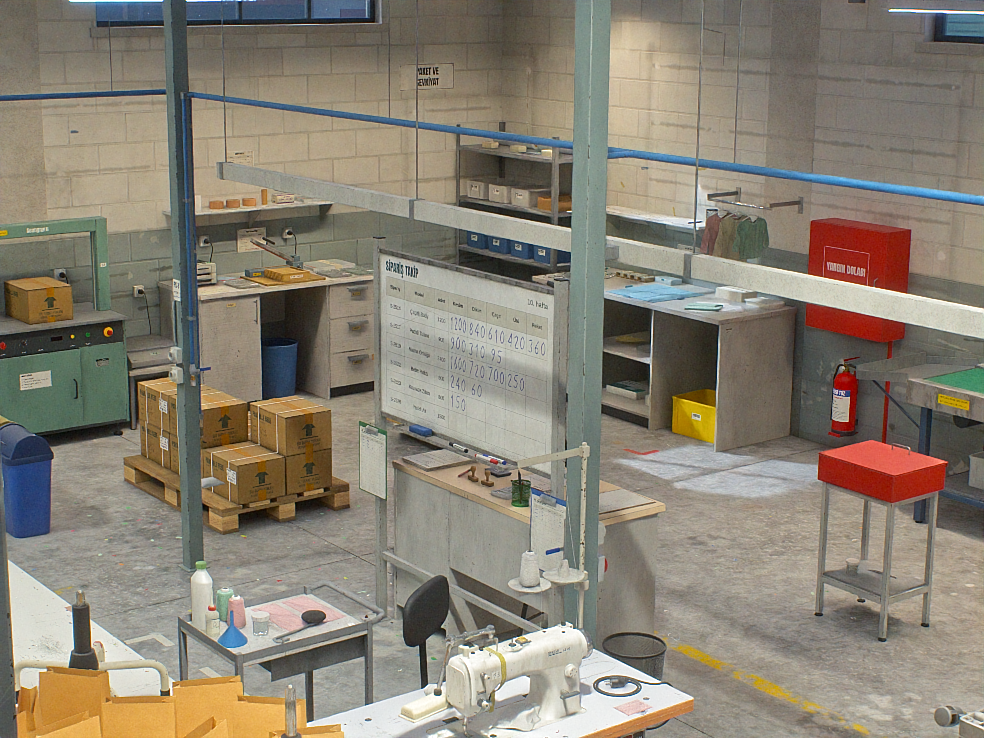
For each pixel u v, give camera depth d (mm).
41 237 10898
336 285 11605
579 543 5563
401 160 12486
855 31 10096
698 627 7727
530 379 6648
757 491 9760
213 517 8984
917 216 9906
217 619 5620
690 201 11420
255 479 8997
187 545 8382
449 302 7023
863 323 10060
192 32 11251
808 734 6651
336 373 11742
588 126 5250
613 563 6947
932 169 9773
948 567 8537
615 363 11768
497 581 7104
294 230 12041
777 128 10695
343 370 11773
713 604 8010
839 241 10126
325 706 6866
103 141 11035
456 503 7273
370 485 7650
